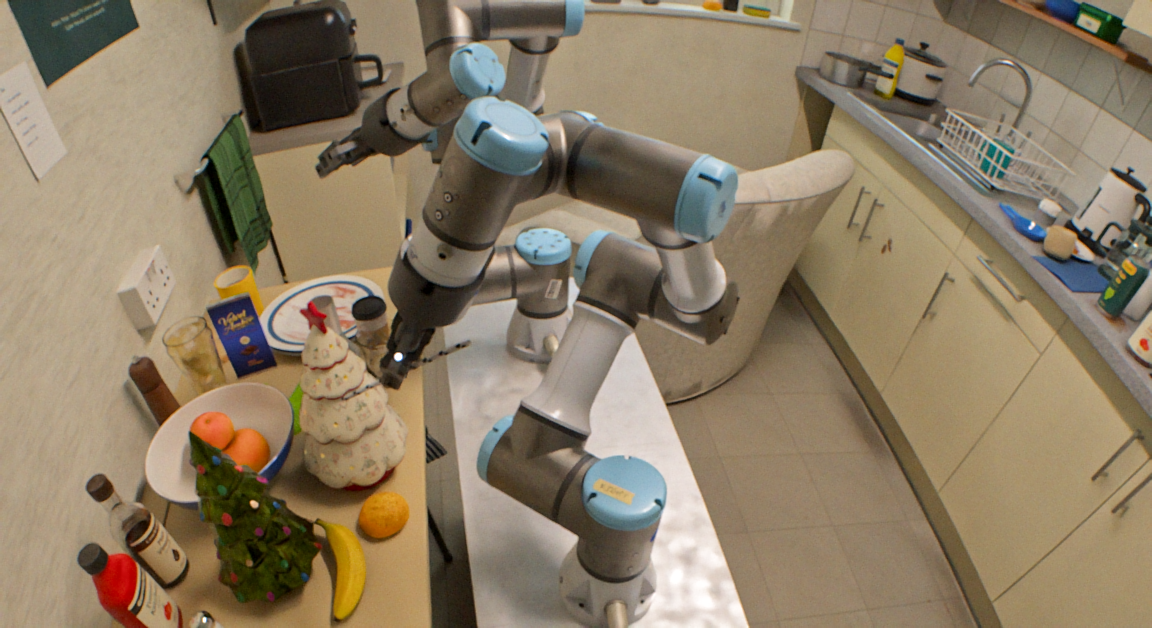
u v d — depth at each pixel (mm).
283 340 1033
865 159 1606
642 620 776
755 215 1287
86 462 746
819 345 2220
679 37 1656
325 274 1694
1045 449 1216
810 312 2312
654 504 604
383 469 848
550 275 865
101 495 641
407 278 434
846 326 1988
